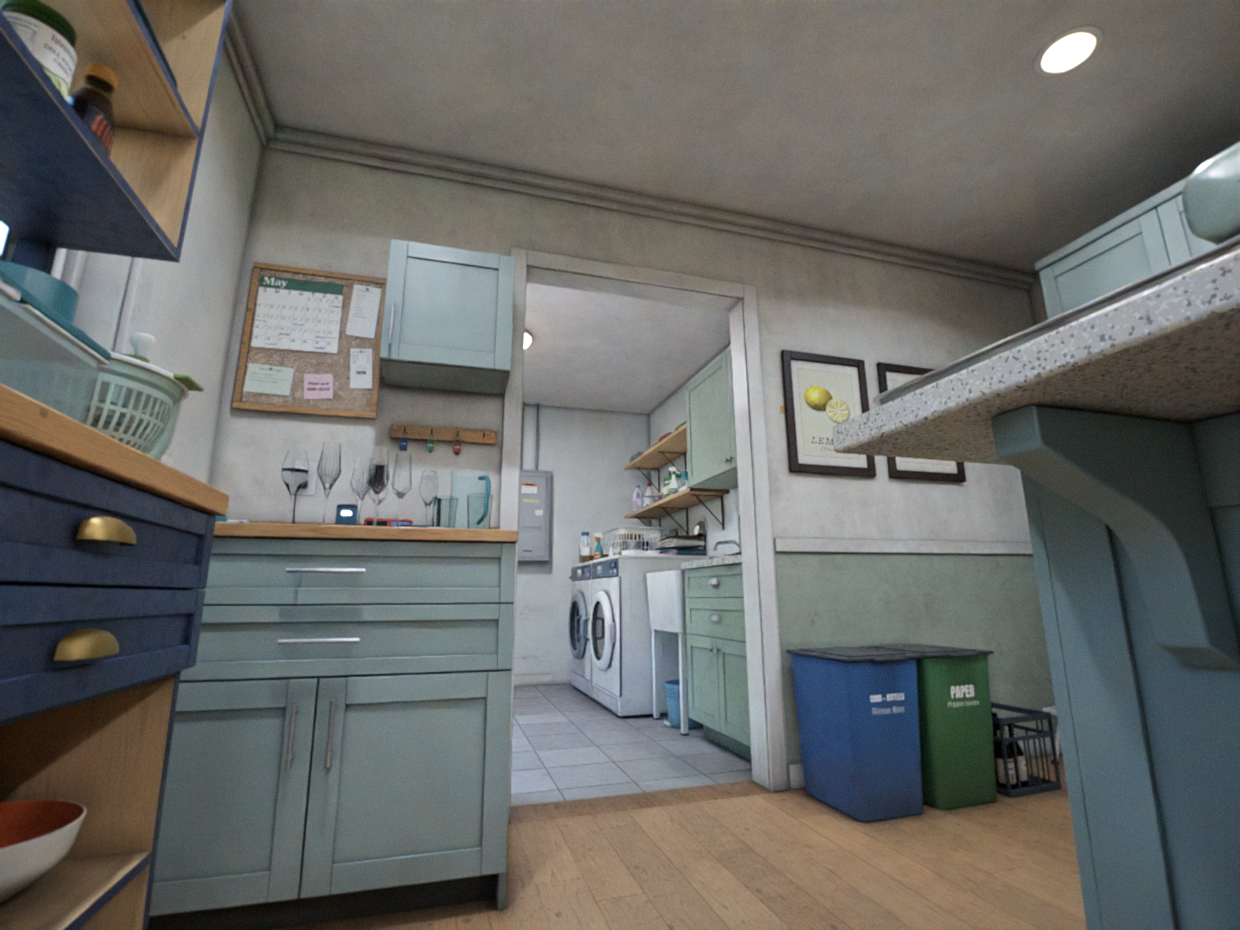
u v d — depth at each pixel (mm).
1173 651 521
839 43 1863
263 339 2010
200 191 1687
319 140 2200
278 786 1289
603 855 1675
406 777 1371
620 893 1457
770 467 2520
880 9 1750
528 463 5293
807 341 2724
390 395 2120
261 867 1253
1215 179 742
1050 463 492
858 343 2812
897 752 1963
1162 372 417
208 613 1320
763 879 1520
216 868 1229
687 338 4047
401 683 1405
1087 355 395
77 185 832
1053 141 2271
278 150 2191
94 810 828
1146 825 553
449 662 1446
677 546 3971
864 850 1683
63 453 550
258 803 1276
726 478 3614
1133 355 386
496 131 2217
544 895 1449
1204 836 515
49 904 683
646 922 1324
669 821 1925
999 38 1841
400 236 2259
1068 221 2771
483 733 1440
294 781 1299
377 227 2240
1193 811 524
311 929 1293
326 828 1297
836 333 2785
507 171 2406
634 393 5146
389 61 1913
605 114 2143
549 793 2210
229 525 1358
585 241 2494
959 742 2042
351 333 2102
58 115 708
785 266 2783
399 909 1371
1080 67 1941
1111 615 597
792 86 2026
